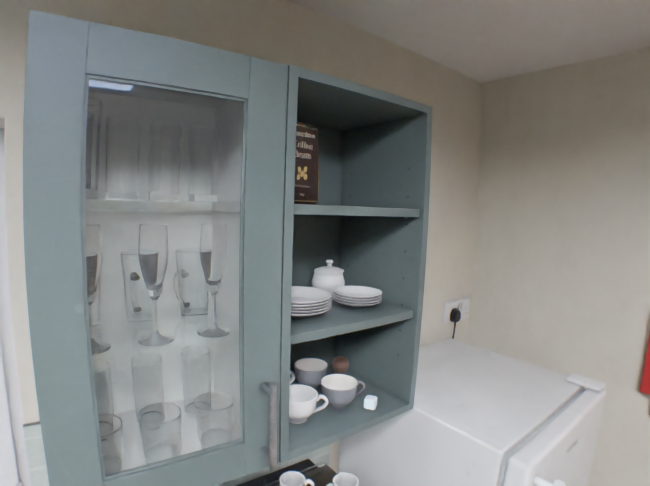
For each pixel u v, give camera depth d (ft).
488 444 2.459
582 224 3.954
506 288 4.767
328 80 2.163
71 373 1.512
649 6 2.649
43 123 1.372
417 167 2.797
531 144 4.419
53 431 1.476
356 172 3.365
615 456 3.605
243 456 2.061
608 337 3.720
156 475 1.767
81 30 1.408
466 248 5.029
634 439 3.465
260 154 1.961
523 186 4.538
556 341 4.208
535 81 4.312
